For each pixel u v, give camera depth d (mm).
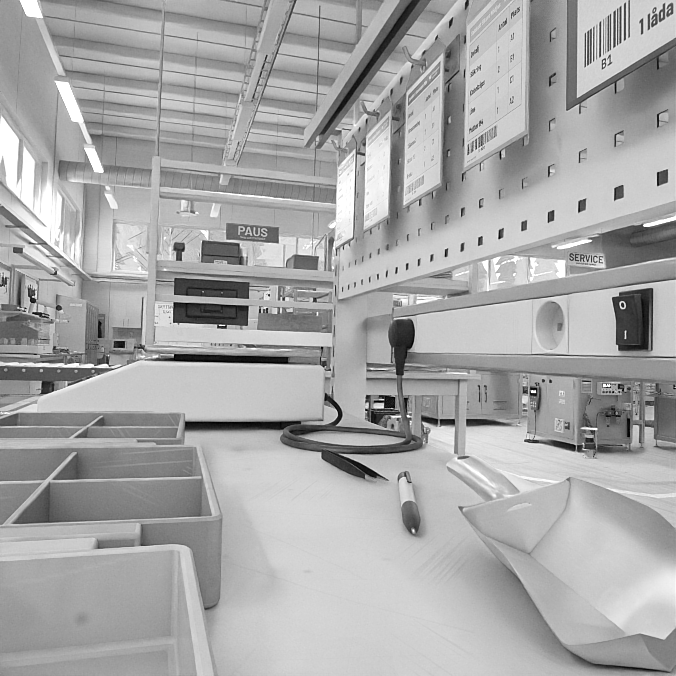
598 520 268
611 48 363
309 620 218
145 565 187
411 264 751
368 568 273
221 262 3176
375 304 12581
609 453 6262
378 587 251
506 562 233
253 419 727
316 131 1020
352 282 999
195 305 3098
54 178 9705
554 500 295
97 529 206
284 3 4928
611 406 6348
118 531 204
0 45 6512
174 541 220
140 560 186
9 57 6875
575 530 277
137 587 186
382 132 778
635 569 229
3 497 282
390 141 747
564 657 195
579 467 5403
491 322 550
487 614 227
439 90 609
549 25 482
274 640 202
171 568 189
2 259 6976
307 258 3310
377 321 1043
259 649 195
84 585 181
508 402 8573
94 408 675
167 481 304
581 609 221
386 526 342
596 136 423
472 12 544
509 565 230
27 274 7851
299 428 704
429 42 719
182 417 550
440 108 605
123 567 185
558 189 464
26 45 7590
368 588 250
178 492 305
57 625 178
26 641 175
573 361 434
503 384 8555
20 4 7211
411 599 240
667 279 353
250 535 317
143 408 690
